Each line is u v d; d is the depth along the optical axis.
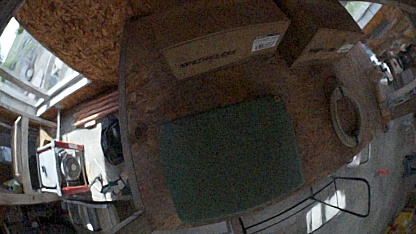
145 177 0.438
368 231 1.287
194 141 0.402
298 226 1.669
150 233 0.365
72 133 1.119
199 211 0.354
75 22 0.465
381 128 0.444
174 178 0.395
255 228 1.719
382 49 1.407
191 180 0.377
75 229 1.566
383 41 1.233
